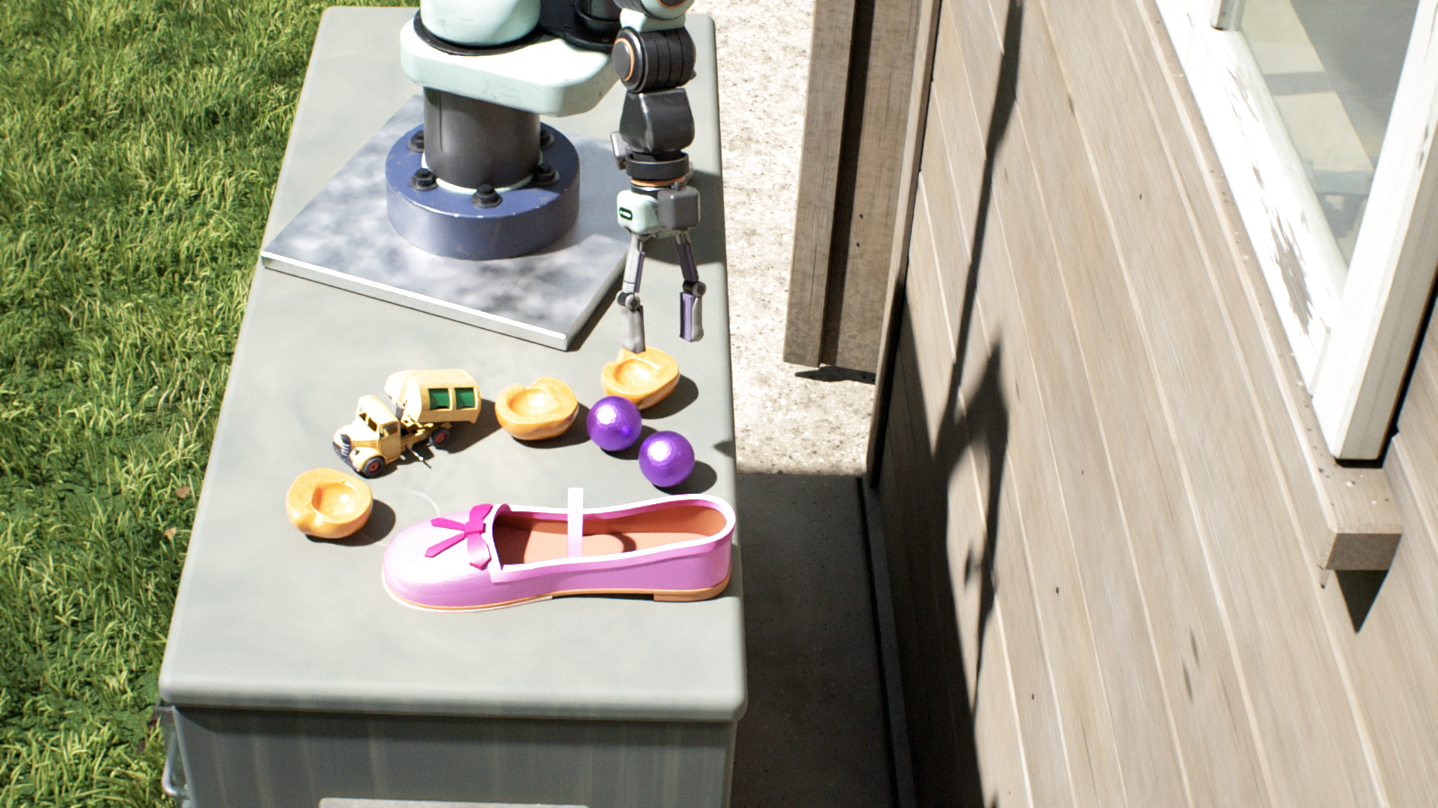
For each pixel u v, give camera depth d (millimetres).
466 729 1451
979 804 1891
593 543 1522
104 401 2739
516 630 1469
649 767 1481
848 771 2322
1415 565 867
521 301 1736
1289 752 1023
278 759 1468
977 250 1984
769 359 2898
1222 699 1143
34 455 2669
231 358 2847
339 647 1446
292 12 3594
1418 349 872
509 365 1697
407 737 1455
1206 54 1116
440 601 1473
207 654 1432
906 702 2363
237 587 1484
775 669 2438
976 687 1929
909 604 2363
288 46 3503
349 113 1980
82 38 3486
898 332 2513
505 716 1436
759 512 2645
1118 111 1424
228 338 2880
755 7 3670
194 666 1422
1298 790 1006
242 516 1542
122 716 2335
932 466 2232
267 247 1777
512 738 1458
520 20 1686
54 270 2938
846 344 2823
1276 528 1060
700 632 1478
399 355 1699
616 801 1504
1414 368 876
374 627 1463
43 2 3583
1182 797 1216
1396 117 831
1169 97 1164
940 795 2104
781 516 2642
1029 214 1730
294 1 3625
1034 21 1716
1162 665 1274
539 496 1578
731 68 3501
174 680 1413
